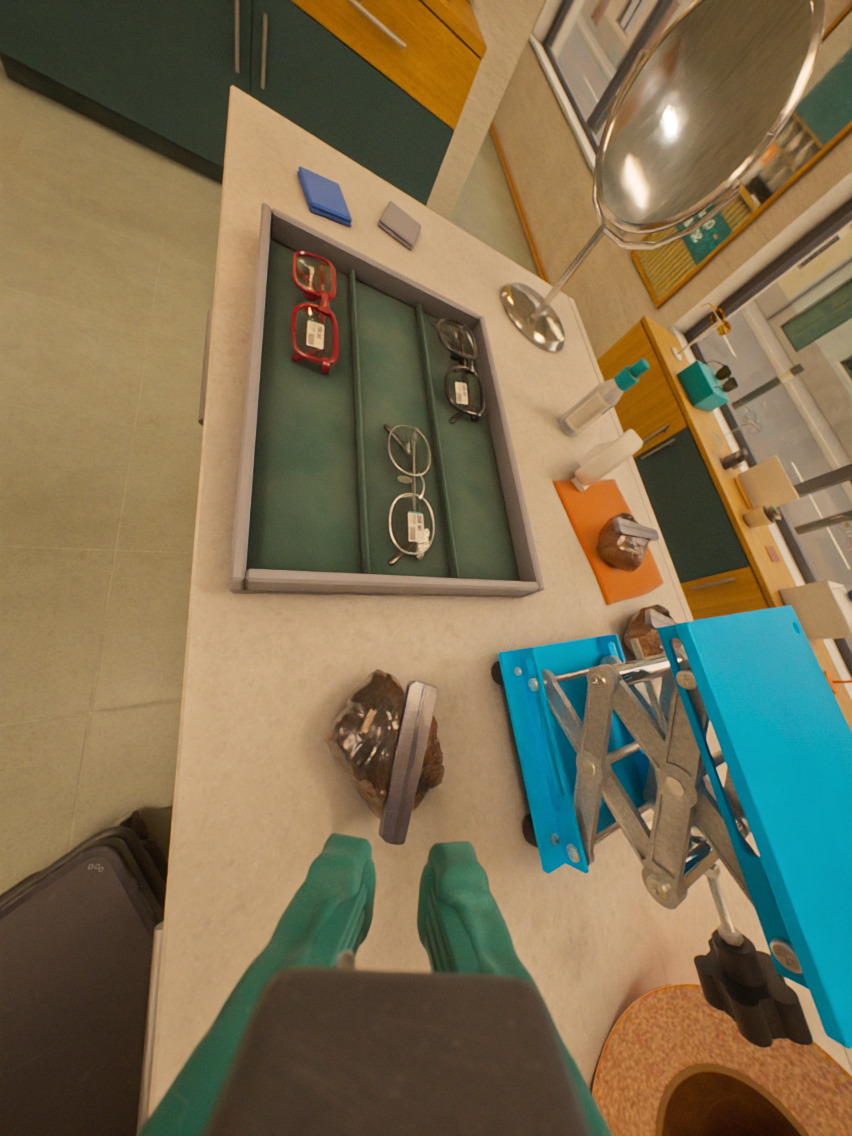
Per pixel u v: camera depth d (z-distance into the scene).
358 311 0.348
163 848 0.746
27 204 1.061
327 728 0.214
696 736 0.169
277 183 0.363
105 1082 0.477
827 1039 0.333
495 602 0.315
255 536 0.226
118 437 0.968
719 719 0.147
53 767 0.709
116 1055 0.488
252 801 0.185
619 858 0.287
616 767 0.288
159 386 1.070
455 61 1.225
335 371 0.307
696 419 1.591
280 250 0.324
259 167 0.358
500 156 3.361
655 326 1.787
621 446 0.383
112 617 0.833
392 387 0.335
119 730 0.774
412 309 0.394
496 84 1.507
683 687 0.172
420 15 1.129
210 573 0.211
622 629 0.393
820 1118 0.170
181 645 0.880
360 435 0.284
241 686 0.200
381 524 0.276
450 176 1.771
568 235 2.622
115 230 1.173
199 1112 0.051
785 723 0.170
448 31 1.165
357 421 0.291
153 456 0.995
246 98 0.386
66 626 0.789
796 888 0.130
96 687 0.779
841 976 0.126
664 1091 0.201
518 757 0.272
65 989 0.486
